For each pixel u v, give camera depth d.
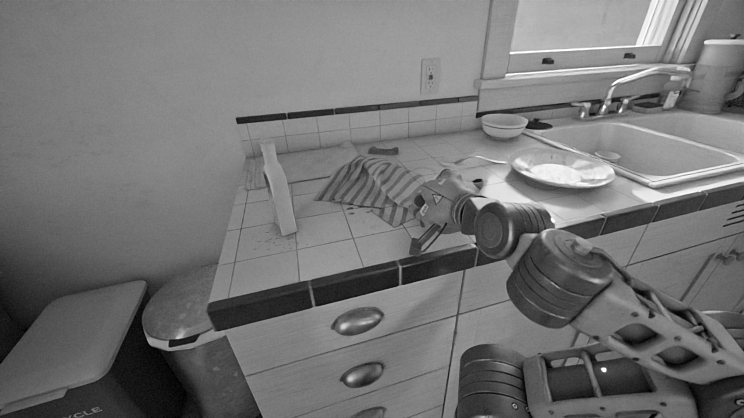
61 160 0.839
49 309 0.911
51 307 0.917
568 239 0.301
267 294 0.458
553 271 0.277
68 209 0.902
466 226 0.409
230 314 0.448
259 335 0.517
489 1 0.975
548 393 0.377
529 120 1.231
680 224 0.764
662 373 0.298
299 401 0.642
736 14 1.306
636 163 1.111
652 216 0.664
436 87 1.056
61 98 0.776
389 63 0.975
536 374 0.402
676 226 0.762
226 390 0.971
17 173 0.823
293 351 0.562
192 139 0.911
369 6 0.882
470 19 0.984
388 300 0.572
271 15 0.823
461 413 0.407
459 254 0.535
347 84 0.968
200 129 0.904
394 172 0.716
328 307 0.534
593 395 0.355
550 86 1.178
